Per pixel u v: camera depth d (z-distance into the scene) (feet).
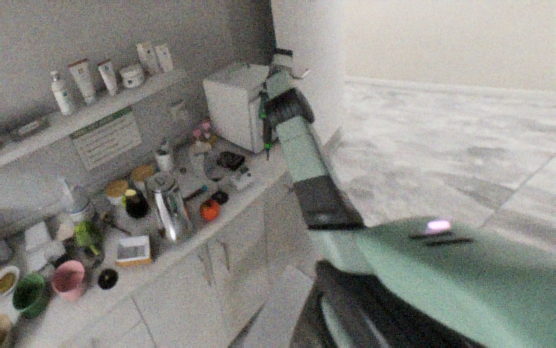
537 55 5.977
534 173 4.765
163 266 2.291
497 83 6.409
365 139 6.123
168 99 4.006
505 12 5.977
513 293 0.553
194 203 2.960
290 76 2.008
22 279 2.359
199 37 4.064
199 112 4.330
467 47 6.446
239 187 2.872
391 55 7.503
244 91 3.116
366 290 1.119
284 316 2.024
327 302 1.340
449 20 6.459
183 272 2.509
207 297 2.826
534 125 5.607
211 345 3.066
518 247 0.627
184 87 4.099
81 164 3.578
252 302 3.368
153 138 4.015
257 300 3.425
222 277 2.879
